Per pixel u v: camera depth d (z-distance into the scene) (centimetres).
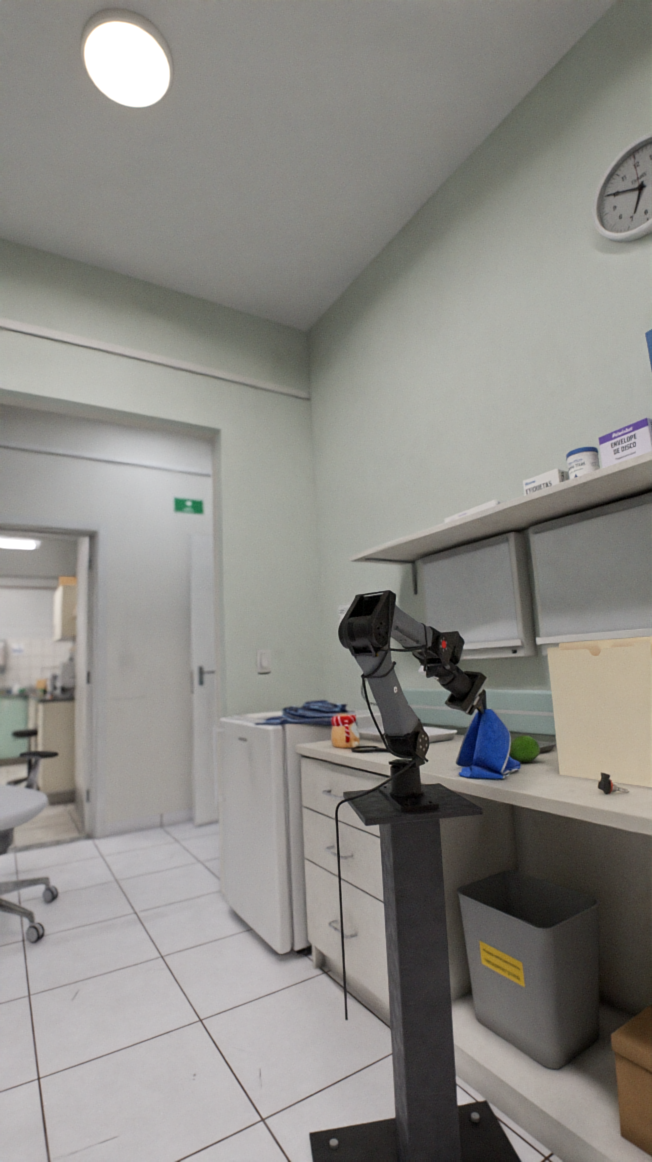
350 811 166.0
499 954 133.4
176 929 217.2
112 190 212.8
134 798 359.8
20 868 293.0
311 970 183.2
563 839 158.3
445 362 213.7
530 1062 123.8
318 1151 109.7
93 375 245.2
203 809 366.5
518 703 173.9
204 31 158.0
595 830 149.8
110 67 163.4
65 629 596.8
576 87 164.6
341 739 182.6
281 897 190.5
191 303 277.5
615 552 144.4
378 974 150.8
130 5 149.6
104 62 161.8
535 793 109.3
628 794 103.8
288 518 288.4
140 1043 148.3
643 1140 97.5
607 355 154.8
